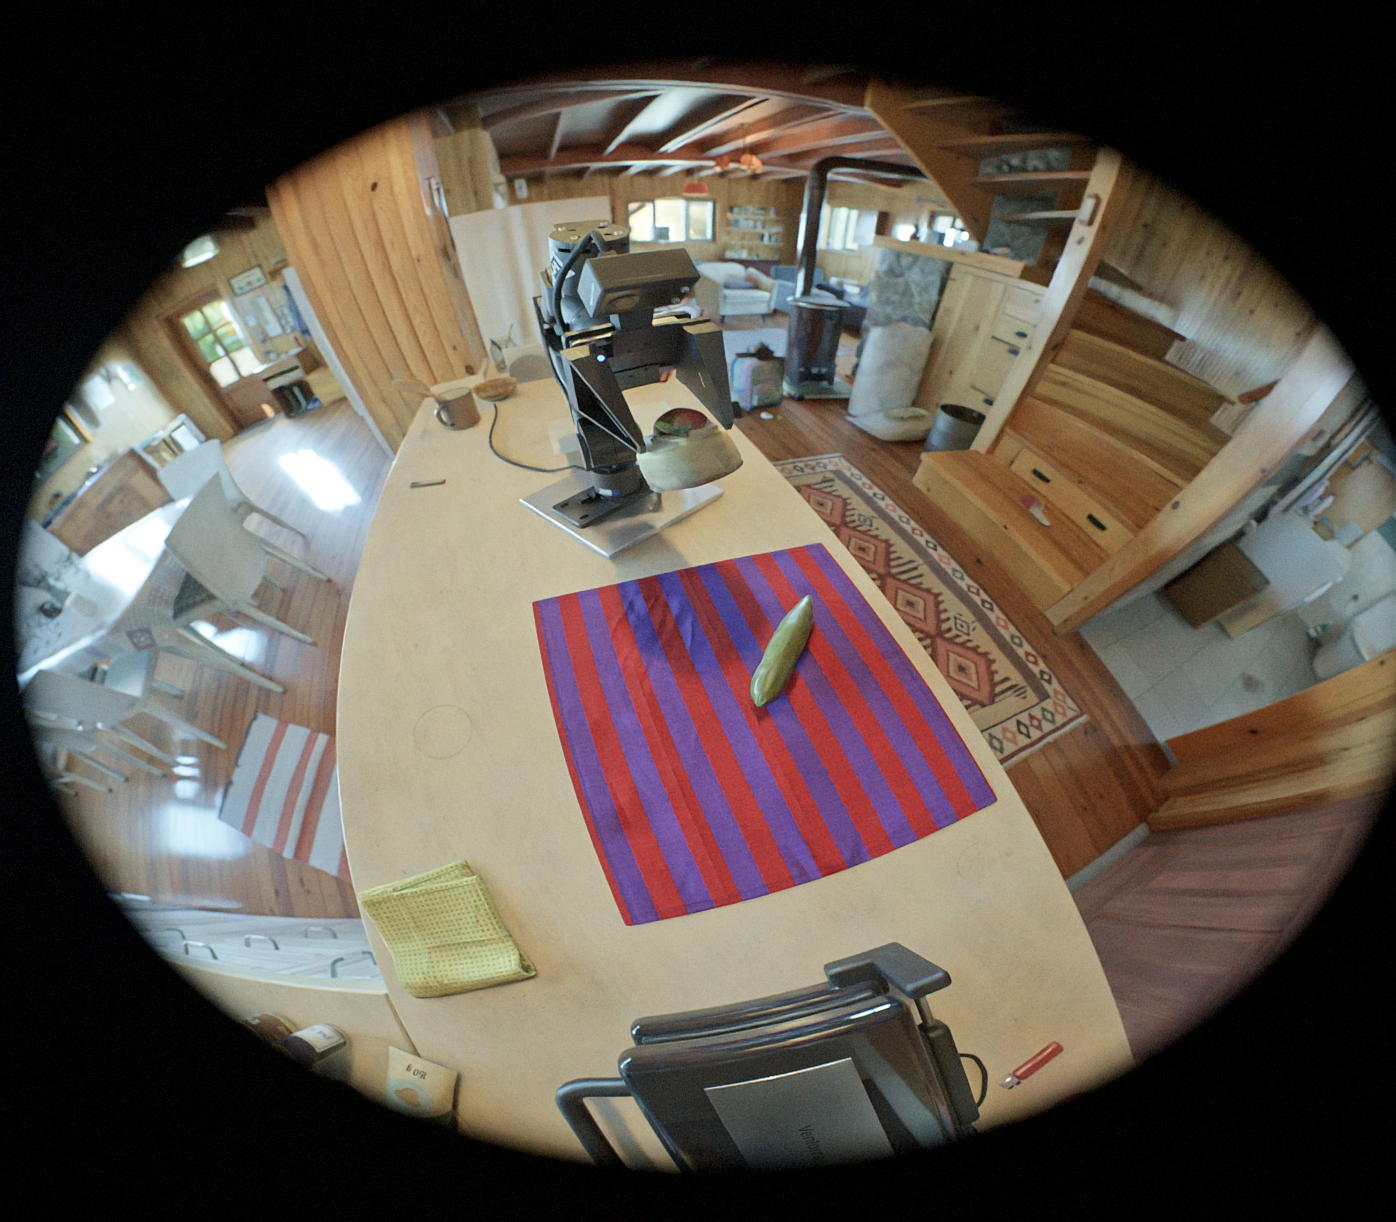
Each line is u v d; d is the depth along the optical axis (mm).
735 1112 114
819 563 546
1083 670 1418
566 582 520
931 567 1718
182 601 944
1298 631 1570
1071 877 932
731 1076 138
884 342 2007
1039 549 1519
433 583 516
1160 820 958
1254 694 1303
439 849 317
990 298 1556
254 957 267
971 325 1784
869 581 531
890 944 260
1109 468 1532
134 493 1710
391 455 1556
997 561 1752
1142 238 992
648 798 365
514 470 674
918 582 1662
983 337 1767
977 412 2050
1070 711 1306
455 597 502
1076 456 1626
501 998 227
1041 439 1706
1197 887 528
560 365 488
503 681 434
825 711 423
